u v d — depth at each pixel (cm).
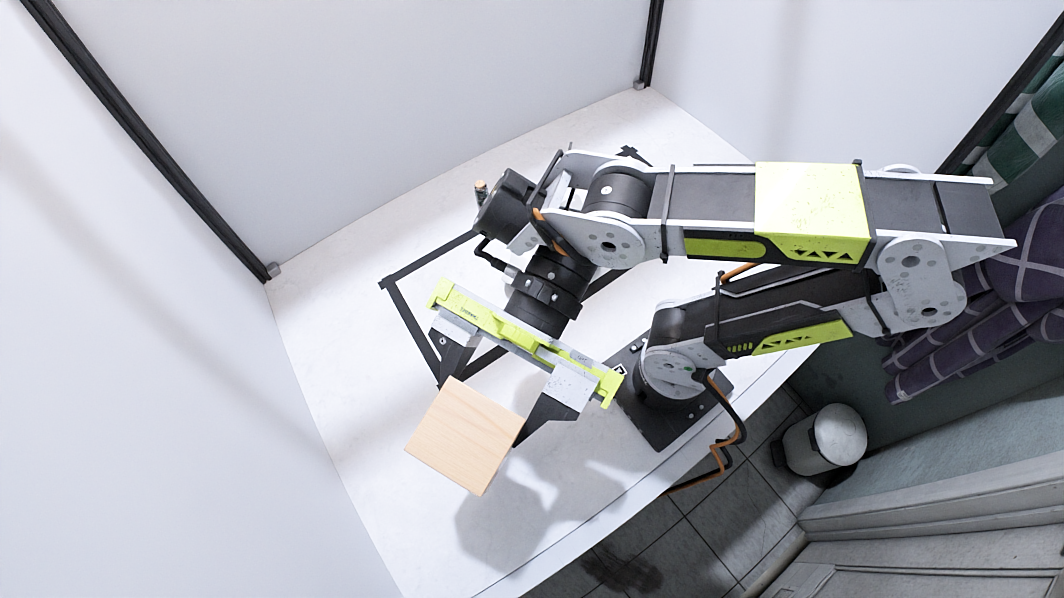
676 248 30.3
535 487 52.8
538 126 85.3
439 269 69.5
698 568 120.6
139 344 26.7
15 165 19.1
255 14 40.9
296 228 68.4
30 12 24.5
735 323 37.5
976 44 34.9
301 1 43.1
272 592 25.2
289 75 49.3
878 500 89.2
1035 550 43.7
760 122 72.2
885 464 105.1
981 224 19.4
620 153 80.9
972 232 19.4
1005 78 33.9
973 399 81.4
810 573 101.7
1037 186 52.0
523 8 62.0
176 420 26.7
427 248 71.6
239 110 48.3
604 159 33.4
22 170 19.7
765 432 140.8
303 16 44.7
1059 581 35.9
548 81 77.4
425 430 35.3
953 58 38.2
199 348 36.2
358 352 62.9
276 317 66.5
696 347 41.5
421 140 71.4
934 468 79.8
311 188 64.8
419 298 67.0
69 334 19.5
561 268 36.7
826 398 133.6
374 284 68.7
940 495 68.1
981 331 65.9
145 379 25.4
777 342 35.3
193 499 23.6
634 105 88.4
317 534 37.6
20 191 19.0
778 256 26.6
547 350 37.1
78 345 19.9
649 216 29.8
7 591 9.1
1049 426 53.1
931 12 37.5
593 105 88.7
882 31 44.3
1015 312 58.1
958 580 55.0
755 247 26.6
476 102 72.0
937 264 21.1
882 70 47.4
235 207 58.1
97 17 30.0
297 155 58.9
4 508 10.8
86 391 18.9
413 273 69.3
